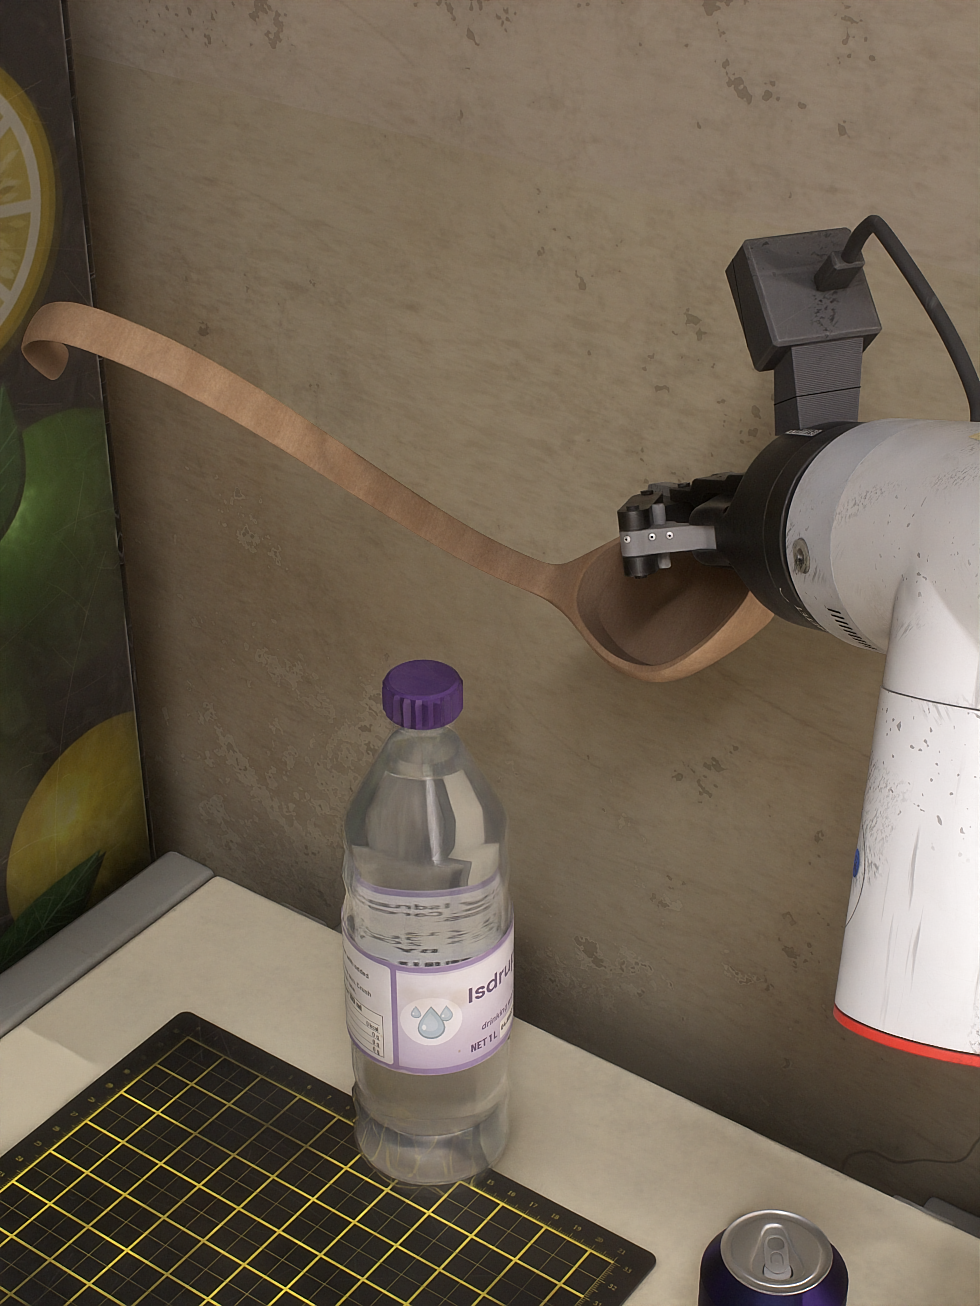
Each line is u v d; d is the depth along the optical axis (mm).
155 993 1217
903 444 703
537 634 1185
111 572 1223
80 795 1262
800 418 789
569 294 1071
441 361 1139
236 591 1316
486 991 1024
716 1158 1112
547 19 1009
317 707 1319
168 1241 1064
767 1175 1102
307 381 1203
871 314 787
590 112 1018
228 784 1404
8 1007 1206
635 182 1020
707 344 1036
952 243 939
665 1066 1277
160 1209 1081
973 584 631
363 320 1159
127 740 1281
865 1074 1185
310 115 1118
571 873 1252
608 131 1017
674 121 993
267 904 1281
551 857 1256
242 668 1345
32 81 1063
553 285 1075
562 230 1057
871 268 967
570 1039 1317
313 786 1354
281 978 1227
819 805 1121
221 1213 1079
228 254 1196
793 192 973
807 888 1151
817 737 1102
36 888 1256
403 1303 1032
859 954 671
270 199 1160
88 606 1216
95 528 1201
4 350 1104
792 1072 1218
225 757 1394
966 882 645
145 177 1208
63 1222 1075
